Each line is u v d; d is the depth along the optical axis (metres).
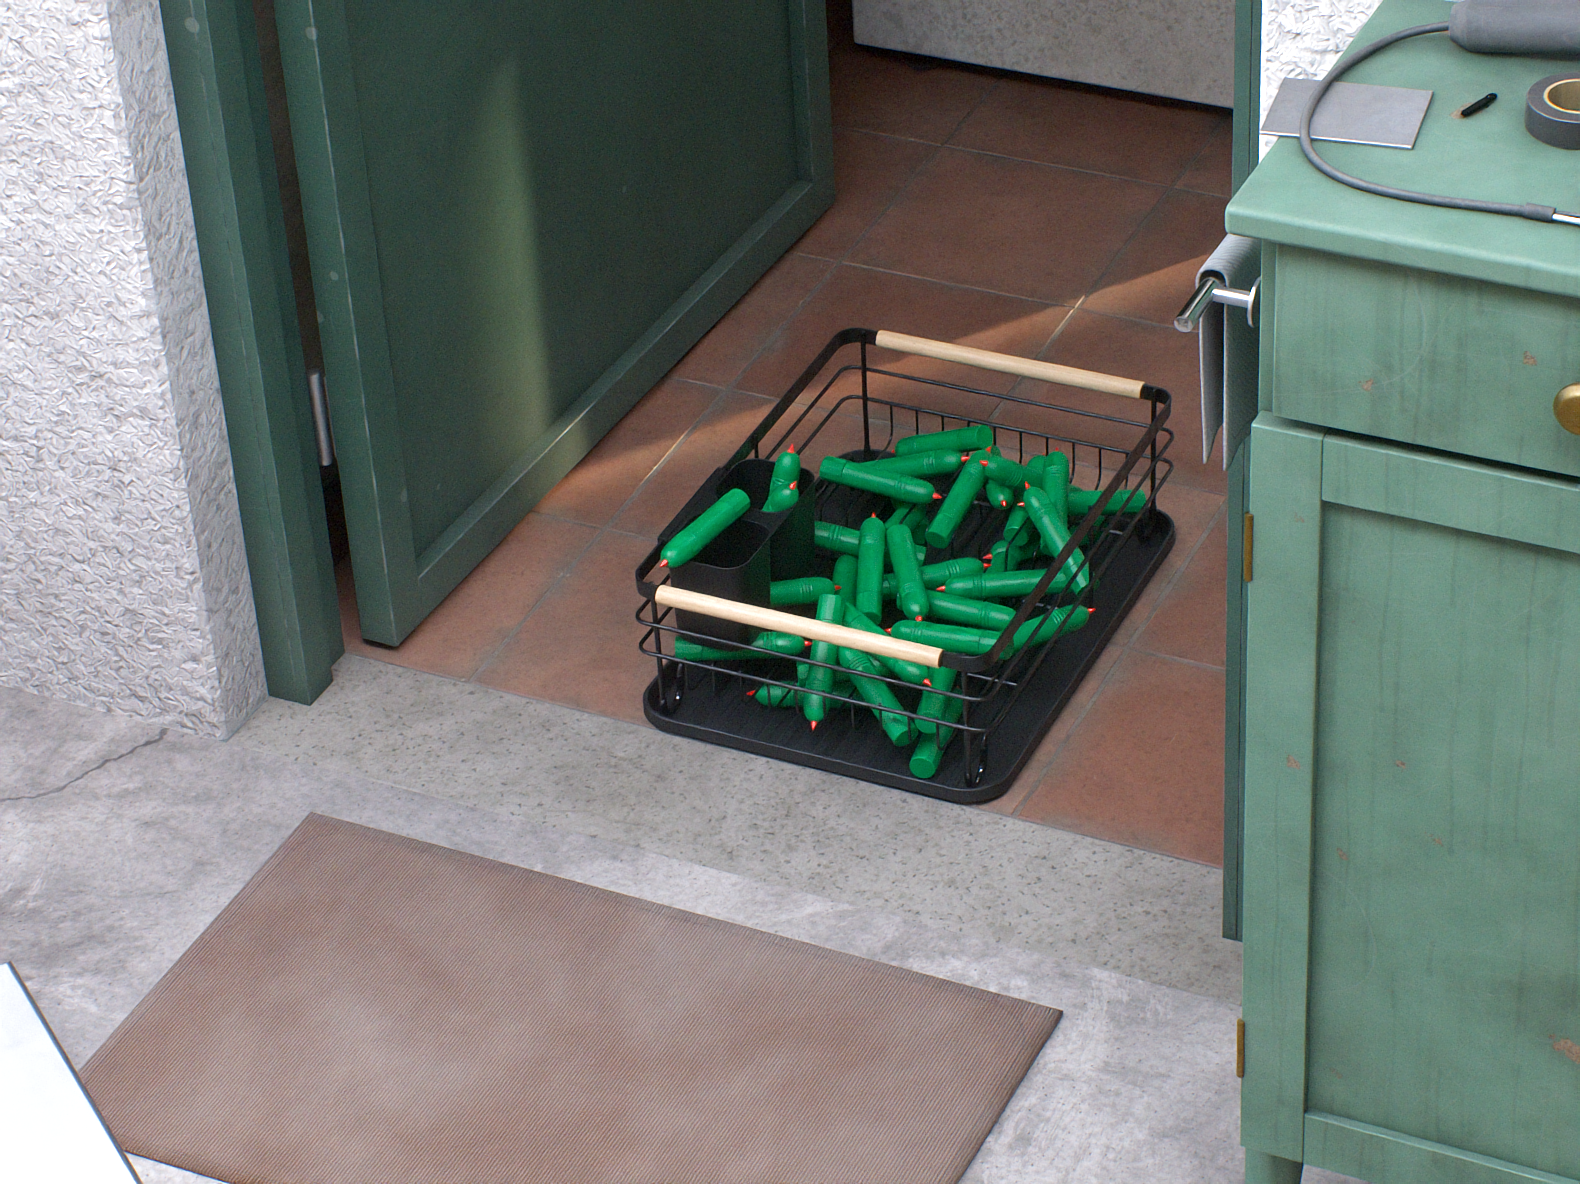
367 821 3.378
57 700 3.537
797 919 3.249
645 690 3.477
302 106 3.258
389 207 3.405
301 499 3.420
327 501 3.638
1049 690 3.475
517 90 3.550
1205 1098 3.058
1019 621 3.321
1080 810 3.345
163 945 3.262
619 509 3.737
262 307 3.296
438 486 3.589
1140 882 3.266
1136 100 4.311
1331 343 2.422
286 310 3.356
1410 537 2.485
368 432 3.427
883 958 3.206
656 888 3.289
